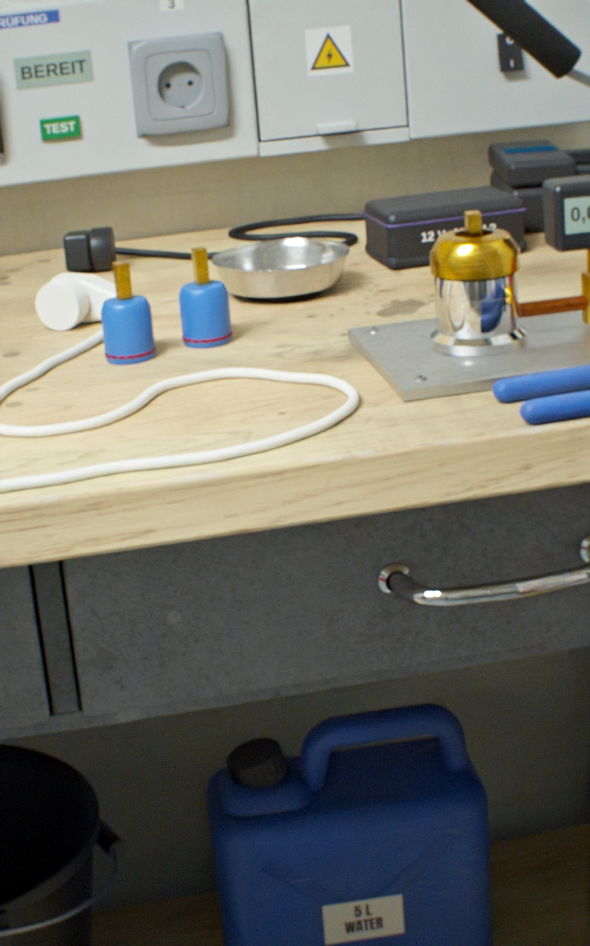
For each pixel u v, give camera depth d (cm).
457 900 145.2
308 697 169.8
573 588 103.5
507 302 104.4
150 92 140.6
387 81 145.1
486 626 103.2
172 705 102.5
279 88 143.6
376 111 145.8
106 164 143.0
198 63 140.6
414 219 130.2
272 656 101.1
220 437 96.3
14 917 125.8
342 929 144.4
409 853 142.9
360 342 109.7
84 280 122.6
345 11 142.5
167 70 141.2
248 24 141.8
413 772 146.7
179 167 150.5
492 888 165.2
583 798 180.0
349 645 101.9
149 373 109.9
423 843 142.8
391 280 128.5
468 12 144.5
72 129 141.1
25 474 93.1
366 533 99.7
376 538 100.0
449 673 171.9
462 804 142.4
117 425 100.1
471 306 103.9
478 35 145.4
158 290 131.8
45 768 145.8
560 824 180.5
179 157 144.0
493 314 104.1
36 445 97.8
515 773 177.3
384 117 146.1
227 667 100.8
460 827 142.7
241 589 99.4
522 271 128.0
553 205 104.3
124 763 168.3
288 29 142.1
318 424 95.4
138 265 141.0
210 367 110.1
